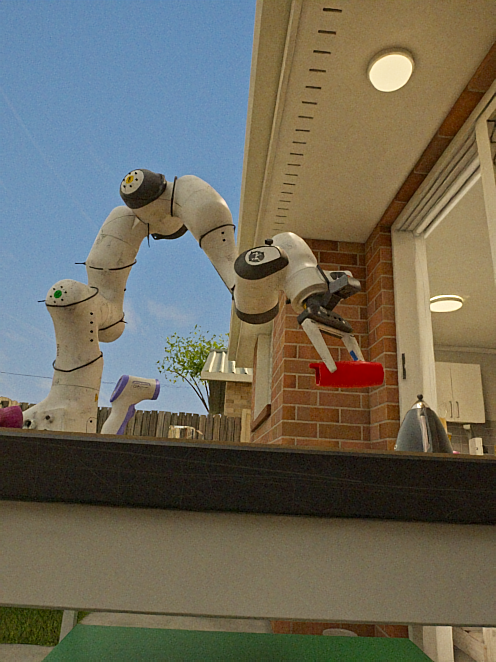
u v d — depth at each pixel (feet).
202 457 0.570
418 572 0.573
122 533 0.569
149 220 3.702
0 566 0.550
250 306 3.115
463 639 6.759
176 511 0.580
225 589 0.556
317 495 0.564
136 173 3.503
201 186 3.449
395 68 4.945
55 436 0.571
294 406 8.014
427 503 0.567
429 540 0.585
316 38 4.842
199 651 4.401
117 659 4.103
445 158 6.212
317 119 5.971
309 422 7.946
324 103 5.703
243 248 10.222
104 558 0.559
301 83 5.426
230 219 3.437
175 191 3.526
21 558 0.554
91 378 3.433
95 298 3.490
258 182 7.844
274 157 6.750
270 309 3.180
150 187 3.478
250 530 0.578
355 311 8.630
